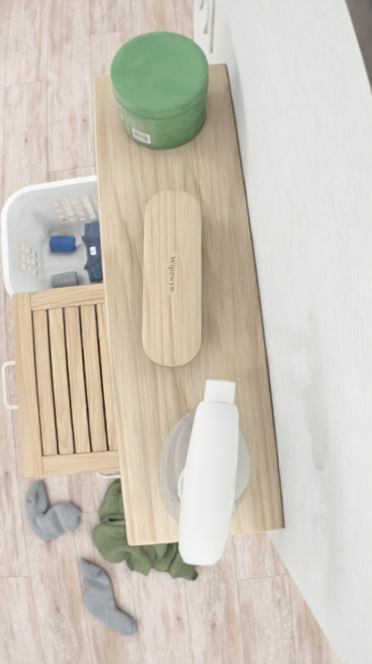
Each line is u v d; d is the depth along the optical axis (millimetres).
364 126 195
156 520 502
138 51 477
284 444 470
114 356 523
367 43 128
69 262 1836
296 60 278
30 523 1691
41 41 1969
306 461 378
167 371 521
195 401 517
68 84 1938
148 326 488
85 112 1920
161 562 1658
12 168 1890
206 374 521
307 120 276
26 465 1144
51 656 1654
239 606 1682
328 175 253
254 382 519
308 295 327
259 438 512
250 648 1660
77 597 1686
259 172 453
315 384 331
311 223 299
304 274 331
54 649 1658
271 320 479
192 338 486
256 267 538
